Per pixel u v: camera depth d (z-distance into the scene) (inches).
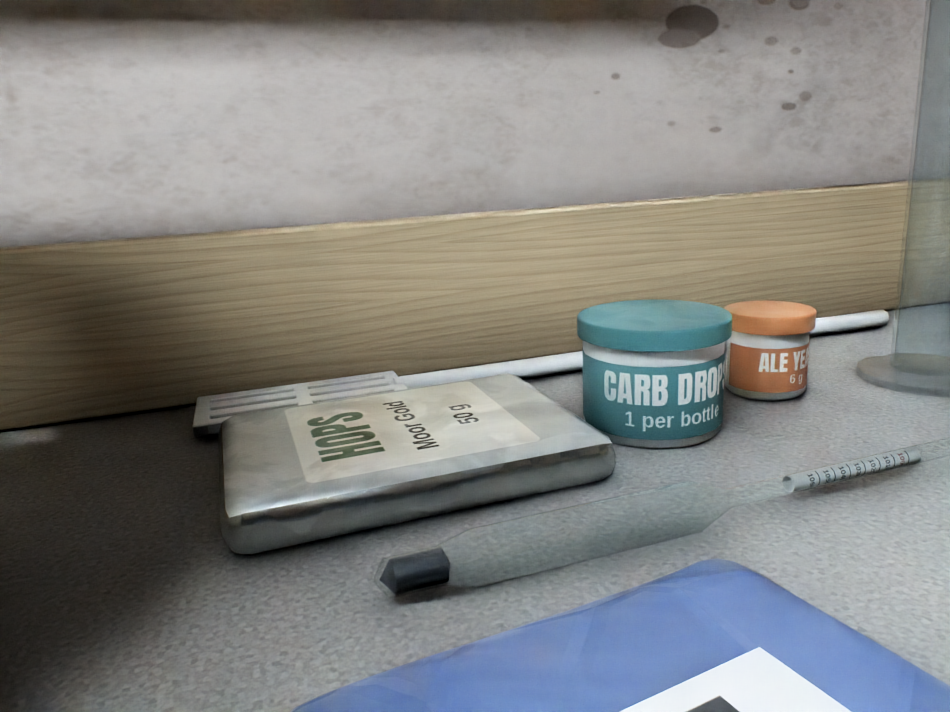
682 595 7.54
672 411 12.32
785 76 19.56
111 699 7.23
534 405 12.72
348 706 6.25
